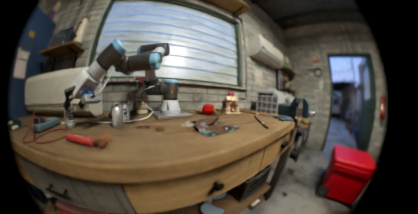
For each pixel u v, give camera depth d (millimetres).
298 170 944
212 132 370
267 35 1459
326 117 1148
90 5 366
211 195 268
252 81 1280
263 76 1396
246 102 1254
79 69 326
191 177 228
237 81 1244
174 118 579
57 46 224
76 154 117
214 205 573
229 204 569
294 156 1333
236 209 508
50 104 221
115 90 665
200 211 518
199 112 793
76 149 132
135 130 341
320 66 1202
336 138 1288
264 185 705
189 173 200
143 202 177
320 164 813
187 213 496
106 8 500
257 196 595
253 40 1127
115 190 147
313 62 1348
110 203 136
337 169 267
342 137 1149
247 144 273
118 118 341
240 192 588
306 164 991
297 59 1727
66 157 90
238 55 1205
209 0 880
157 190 193
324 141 1117
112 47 232
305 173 817
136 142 250
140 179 156
